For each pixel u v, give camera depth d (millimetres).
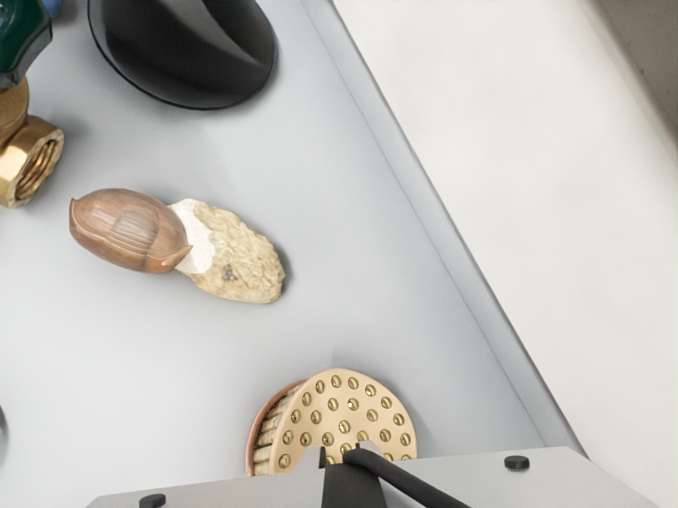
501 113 242
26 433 281
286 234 358
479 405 371
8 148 274
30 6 220
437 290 386
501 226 264
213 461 305
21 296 297
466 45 244
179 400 308
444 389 366
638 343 231
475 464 161
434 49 259
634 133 203
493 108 245
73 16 351
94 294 309
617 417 253
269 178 365
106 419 294
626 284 226
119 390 299
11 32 215
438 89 265
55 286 303
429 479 152
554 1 209
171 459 299
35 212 311
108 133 337
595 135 214
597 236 228
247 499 150
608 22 200
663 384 230
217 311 329
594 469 150
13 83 219
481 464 160
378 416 307
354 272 367
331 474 157
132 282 317
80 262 311
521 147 240
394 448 304
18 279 299
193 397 311
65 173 322
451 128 267
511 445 371
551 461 159
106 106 342
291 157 376
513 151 244
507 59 231
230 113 369
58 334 297
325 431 293
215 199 348
